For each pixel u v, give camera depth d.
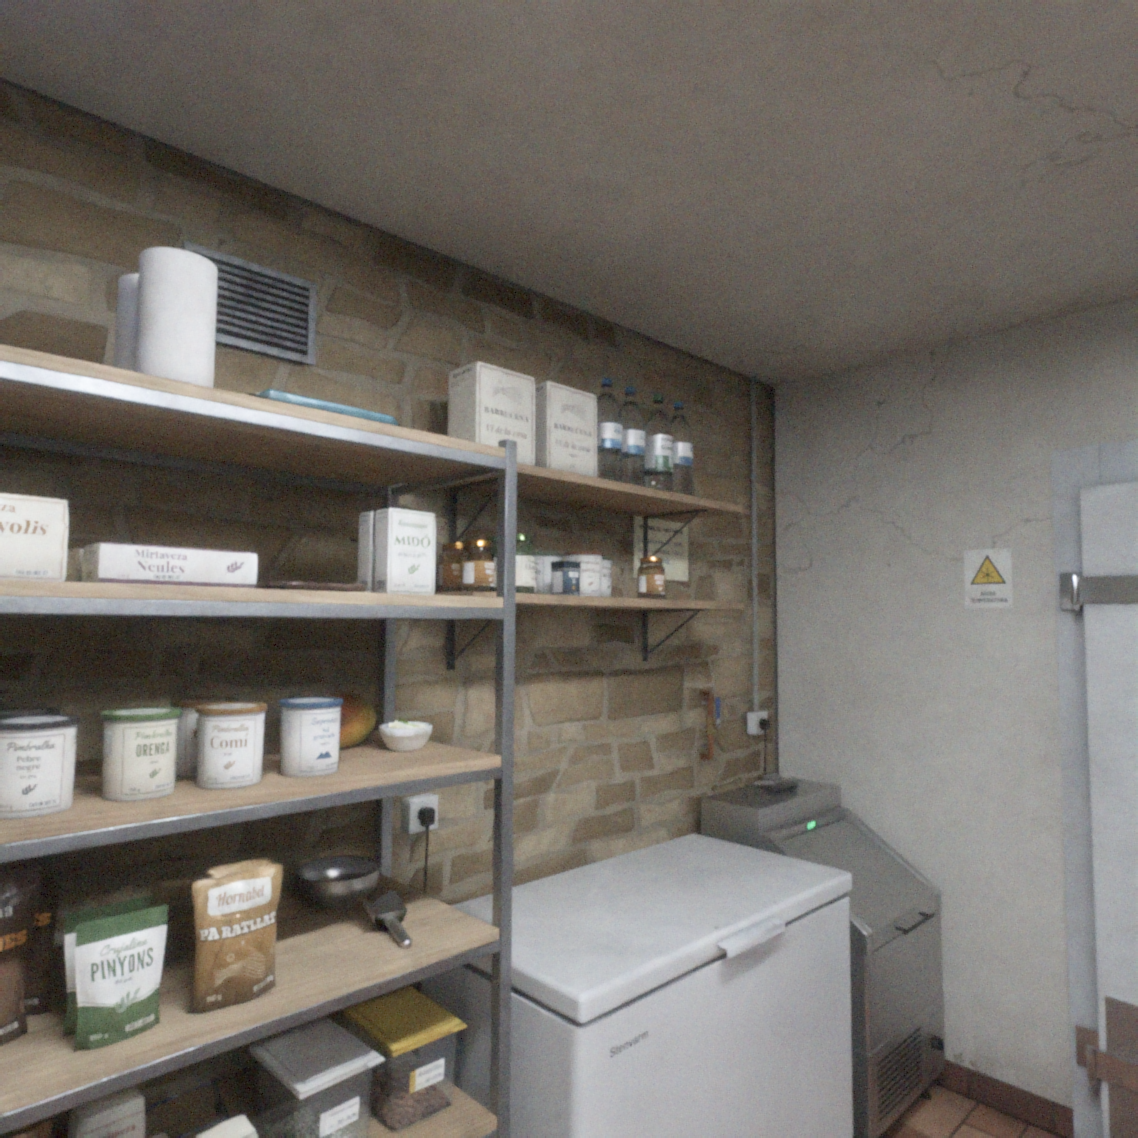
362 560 1.520
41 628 1.453
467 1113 1.523
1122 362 2.392
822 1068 2.063
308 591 1.292
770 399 3.292
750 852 2.399
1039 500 2.540
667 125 1.569
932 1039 2.538
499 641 1.584
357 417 1.401
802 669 3.129
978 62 1.388
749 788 2.865
